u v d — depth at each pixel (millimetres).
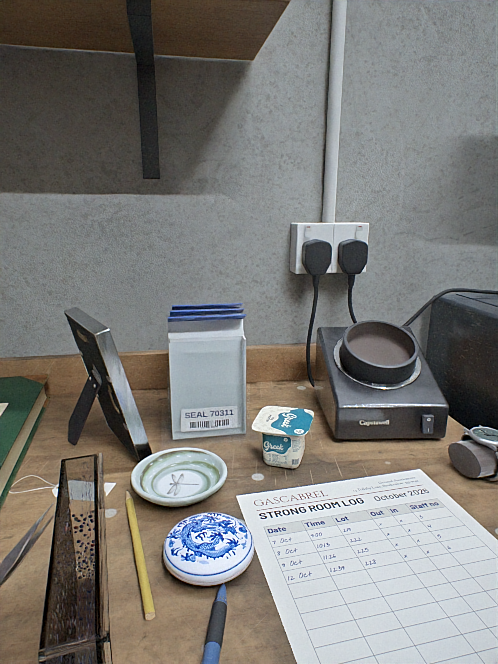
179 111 660
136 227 690
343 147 713
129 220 686
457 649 310
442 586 360
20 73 615
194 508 449
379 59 689
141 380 731
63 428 608
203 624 326
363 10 668
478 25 702
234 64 657
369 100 702
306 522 430
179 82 650
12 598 348
